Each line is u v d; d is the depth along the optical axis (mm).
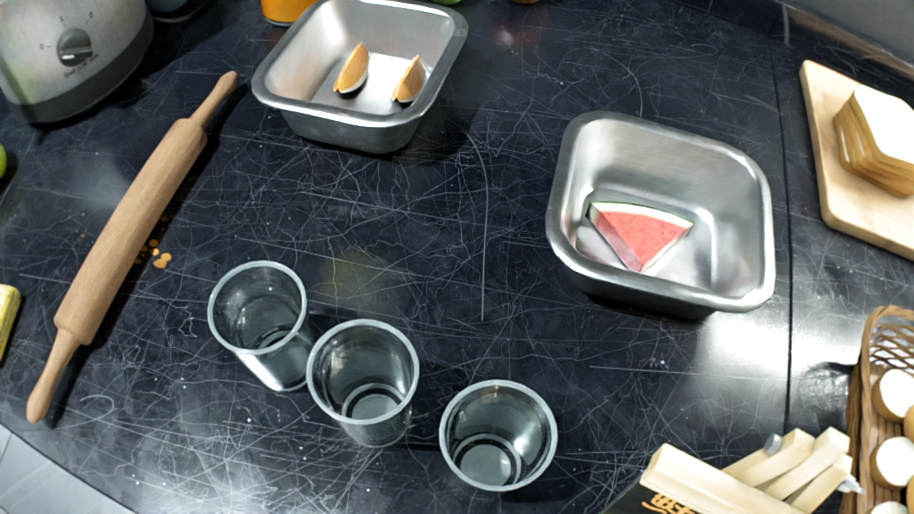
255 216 480
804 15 609
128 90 563
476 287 454
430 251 469
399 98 529
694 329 442
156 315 429
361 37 573
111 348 411
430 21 540
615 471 384
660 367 425
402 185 501
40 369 395
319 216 482
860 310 455
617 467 385
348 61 539
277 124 535
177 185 477
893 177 486
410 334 432
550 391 413
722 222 483
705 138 459
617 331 439
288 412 397
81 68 491
